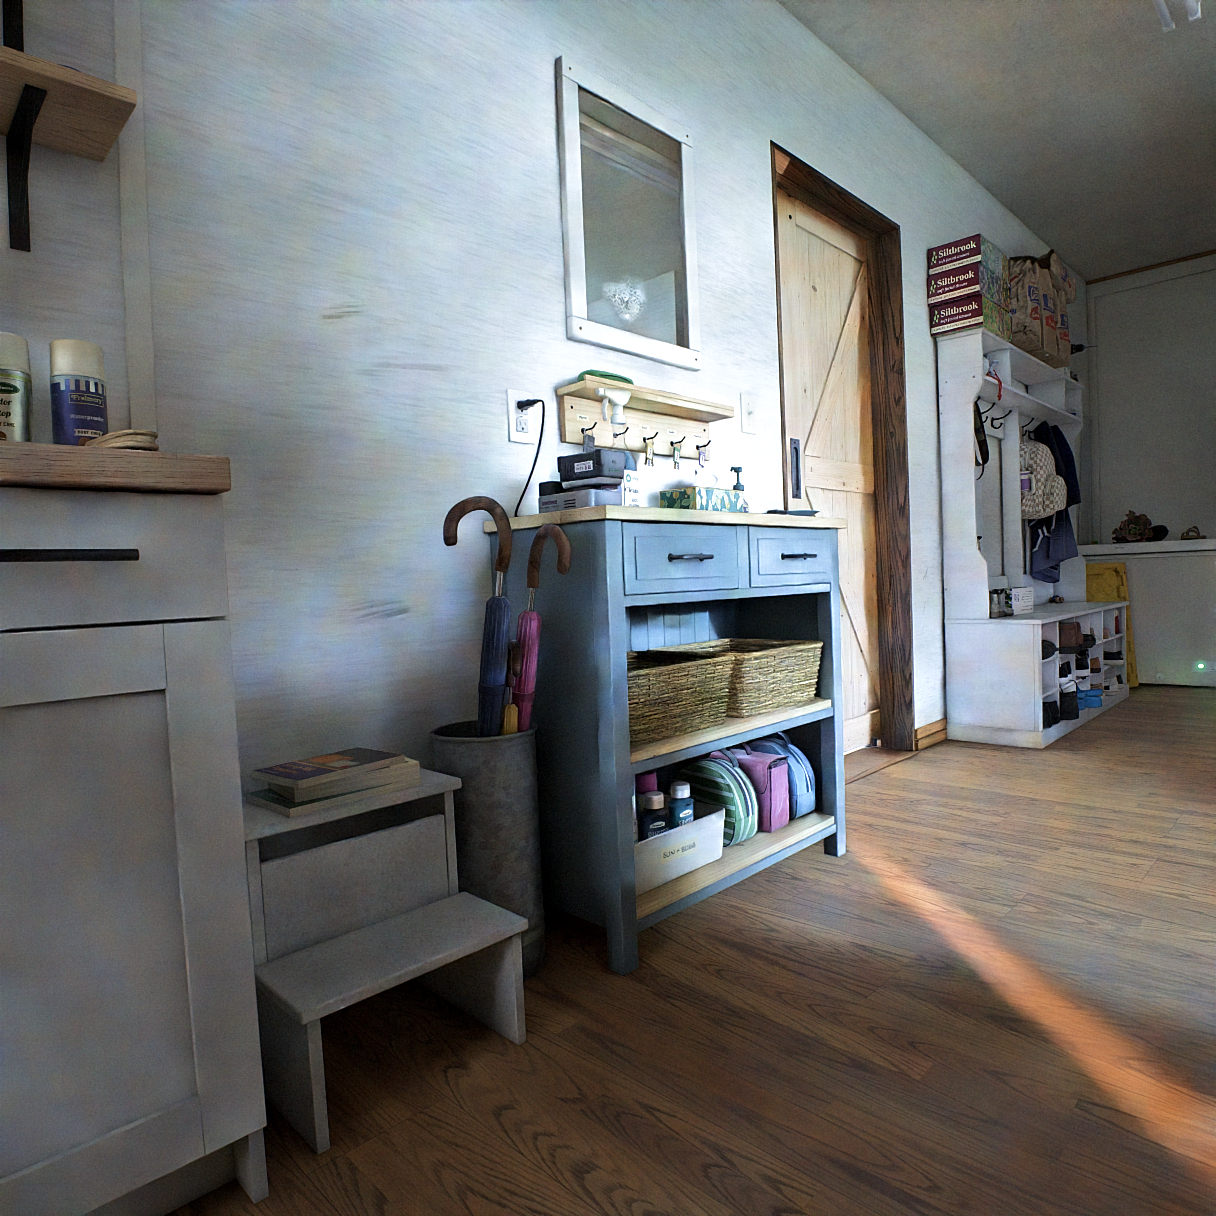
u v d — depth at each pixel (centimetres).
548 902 158.7
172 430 121.6
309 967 109.5
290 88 134.2
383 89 146.9
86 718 78.7
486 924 121.9
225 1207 90.9
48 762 76.3
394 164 148.7
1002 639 314.7
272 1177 95.7
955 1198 88.2
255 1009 89.8
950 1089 107.4
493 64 165.1
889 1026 123.6
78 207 112.1
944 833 213.6
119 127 105.4
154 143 119.1
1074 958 141.8
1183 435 468.9
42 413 109.3
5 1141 73.3
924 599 319.0
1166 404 474.0
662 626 200.9
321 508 139.0
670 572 152.0
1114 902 164.3
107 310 115.0
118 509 80.1
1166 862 184.5
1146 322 478.4
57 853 76.8
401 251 150.0
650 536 148.0
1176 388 469.8
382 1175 95.7
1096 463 501.5
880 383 311.3
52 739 76.6
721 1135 100.7
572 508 152.0
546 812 157.4
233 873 88.2
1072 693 336.9
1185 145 333.7
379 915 124.8
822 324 298.9
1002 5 246.5
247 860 110.1
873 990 134.7
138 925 82.0
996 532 378.5
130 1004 81.3
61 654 76.5
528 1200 91.0
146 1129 81.5
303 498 136.6
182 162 122.0
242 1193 93.1
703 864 168.5
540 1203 90.5
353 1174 96.0
